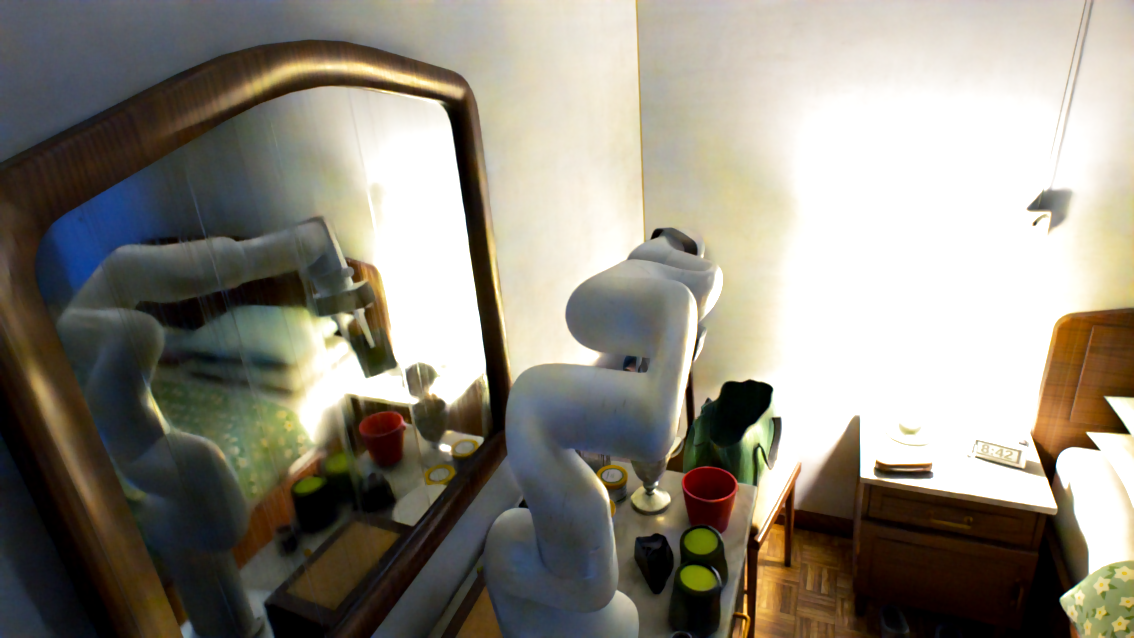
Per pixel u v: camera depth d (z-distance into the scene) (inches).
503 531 29.84
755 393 87.96
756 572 78.11
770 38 76.19
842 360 87.55
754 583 78.63
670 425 25.35
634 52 81.50
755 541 75.53
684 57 80.62
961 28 68.91
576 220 68.00
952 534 74.80
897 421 82.46
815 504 97.53
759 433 78.37
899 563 77.69
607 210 76.71
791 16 74.51
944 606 77.75
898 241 79.23
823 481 95.56
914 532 75.63
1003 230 74.51
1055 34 66.14
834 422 91.37
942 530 75.06
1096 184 69.55
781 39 75.79
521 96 54.58
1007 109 70.05
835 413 90.81
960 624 82.67
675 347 26.21
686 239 39.67
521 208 56.16
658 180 87.84
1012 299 76.85
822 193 80.48
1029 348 78.16
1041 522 70.31
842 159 78.15
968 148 72.78
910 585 78.25
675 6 78.81
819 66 75.35
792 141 79.53
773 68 77.27
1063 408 76.93
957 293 78.91
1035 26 66.51
